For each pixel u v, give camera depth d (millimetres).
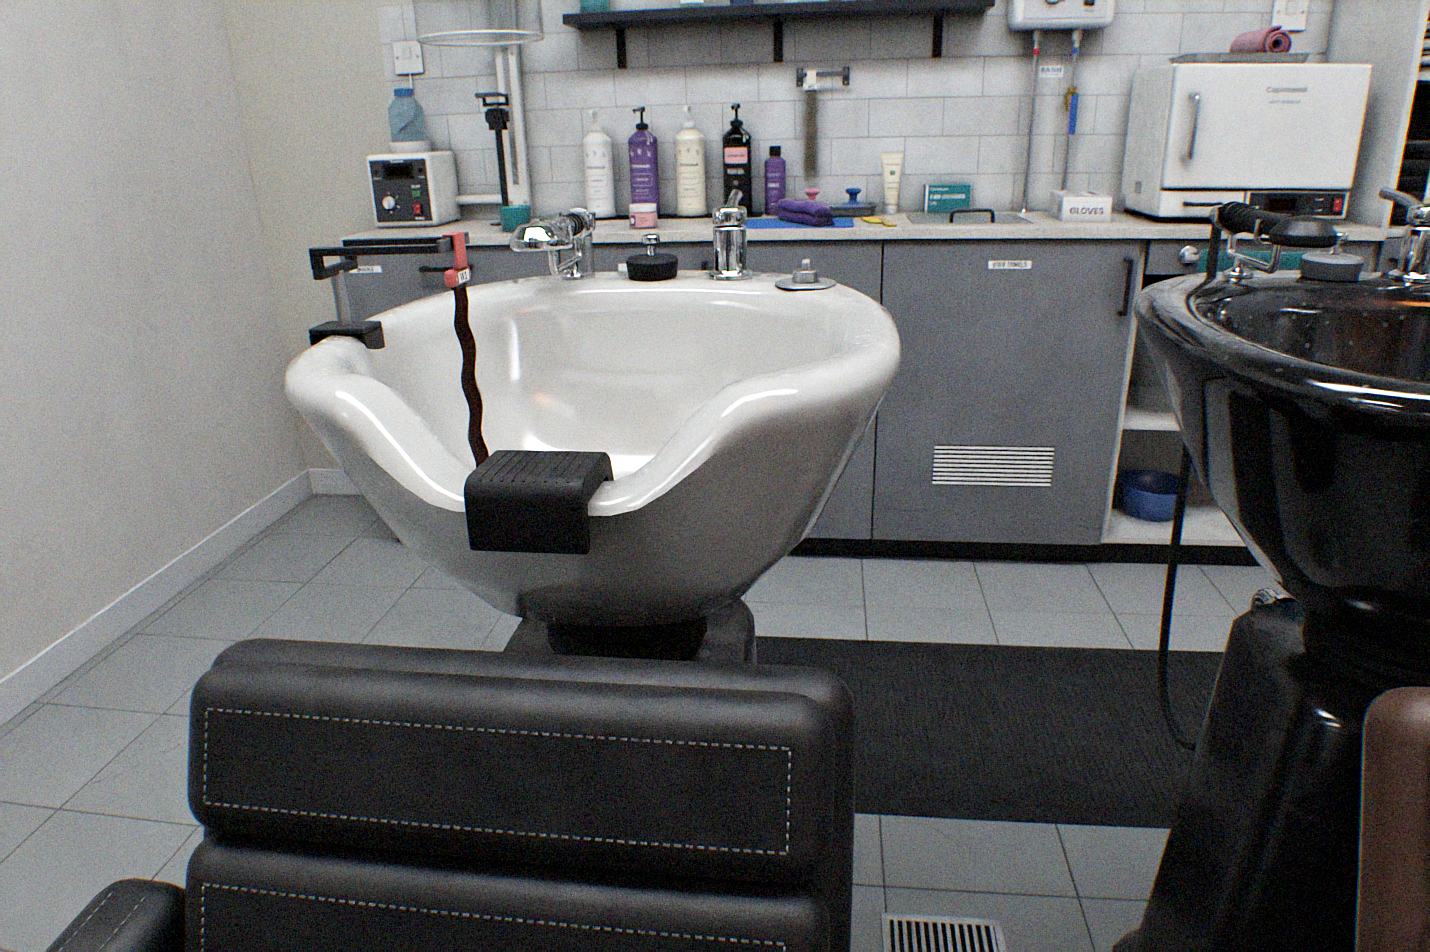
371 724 581
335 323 893
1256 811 911
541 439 1092
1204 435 827
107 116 2123
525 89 2508
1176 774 1620
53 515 2004
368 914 575
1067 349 2173
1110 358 2167
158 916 617
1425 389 604
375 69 2546
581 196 2597
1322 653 900
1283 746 873
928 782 1632
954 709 1835
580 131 2531
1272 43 2024
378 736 580
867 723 1803
